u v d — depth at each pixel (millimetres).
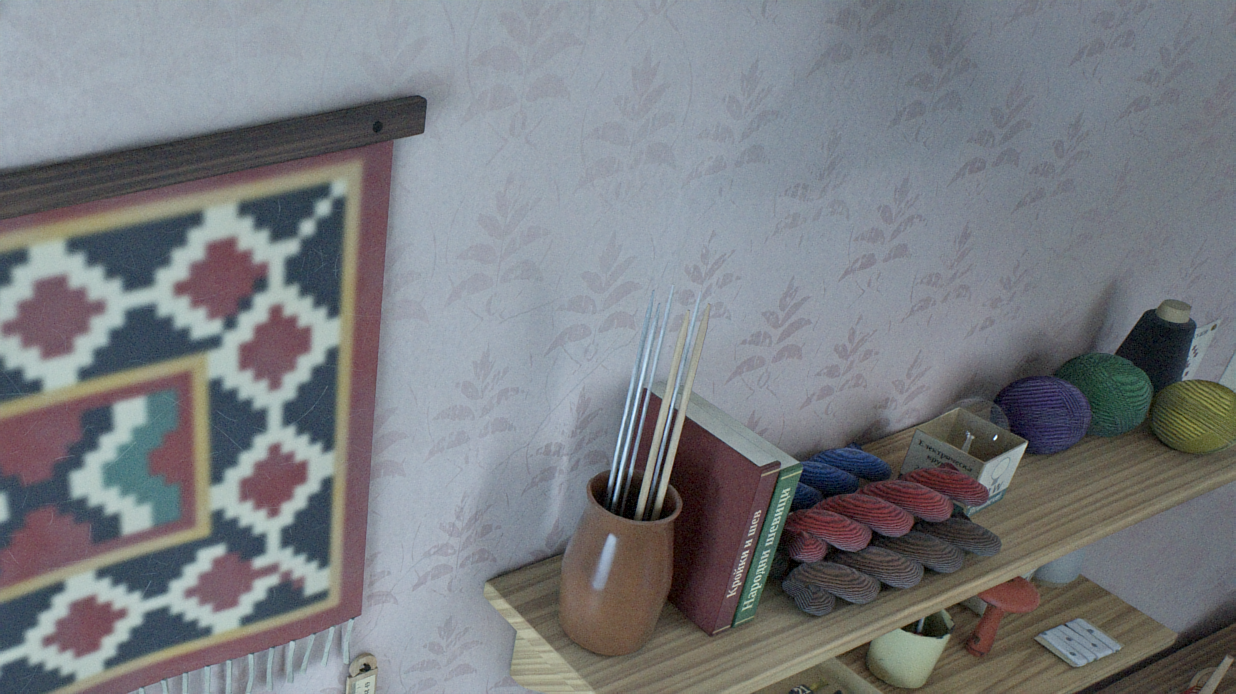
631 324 1027
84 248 756
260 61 747
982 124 1094
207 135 752
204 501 908
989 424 1189
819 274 1105
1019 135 1127
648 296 1018
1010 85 1083
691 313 1054
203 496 905
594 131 896
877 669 1364
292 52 754
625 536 965
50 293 762
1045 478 1226
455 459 1019
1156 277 1381
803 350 1155
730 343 1100
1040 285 1281
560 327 991
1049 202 1207
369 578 1051
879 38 977
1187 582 1947
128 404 833
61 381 800
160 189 757
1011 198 1174
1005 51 1055
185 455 878
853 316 1162
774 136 983
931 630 1360
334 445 936
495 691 1231
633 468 990
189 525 915
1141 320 1316
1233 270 1454
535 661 1164
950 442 1230
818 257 1091
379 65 786
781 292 1094
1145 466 1239
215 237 793
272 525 949
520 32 821
